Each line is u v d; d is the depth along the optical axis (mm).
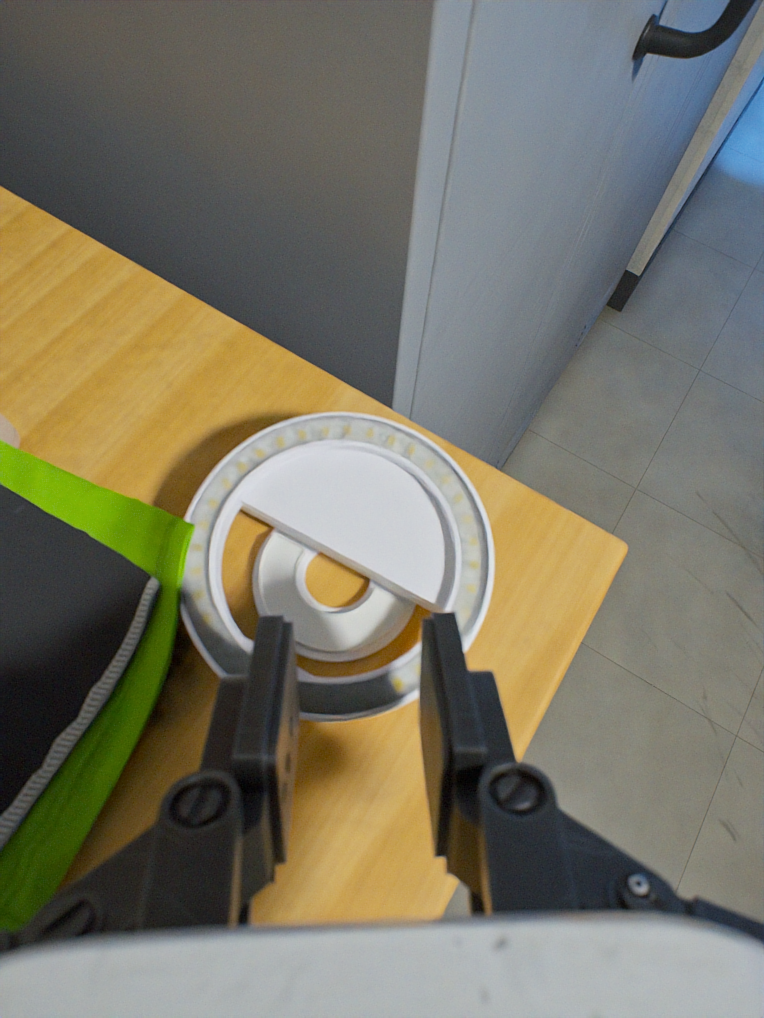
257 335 239
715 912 101
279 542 204
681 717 1091
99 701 181
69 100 274
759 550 1213
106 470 215
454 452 225
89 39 240
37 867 169
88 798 174
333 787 184
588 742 1067
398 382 308
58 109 283
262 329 335
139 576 187
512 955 74
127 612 186
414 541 191
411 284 252
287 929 77
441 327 323
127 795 180
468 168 241
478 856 113
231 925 91
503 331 479
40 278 242
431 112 191
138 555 193
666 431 1298
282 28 194
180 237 309
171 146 262
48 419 221
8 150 332
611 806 1033
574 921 77
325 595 204
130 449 219
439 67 181
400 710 192
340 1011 69
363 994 70
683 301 1423
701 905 102
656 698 1100
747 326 1408
